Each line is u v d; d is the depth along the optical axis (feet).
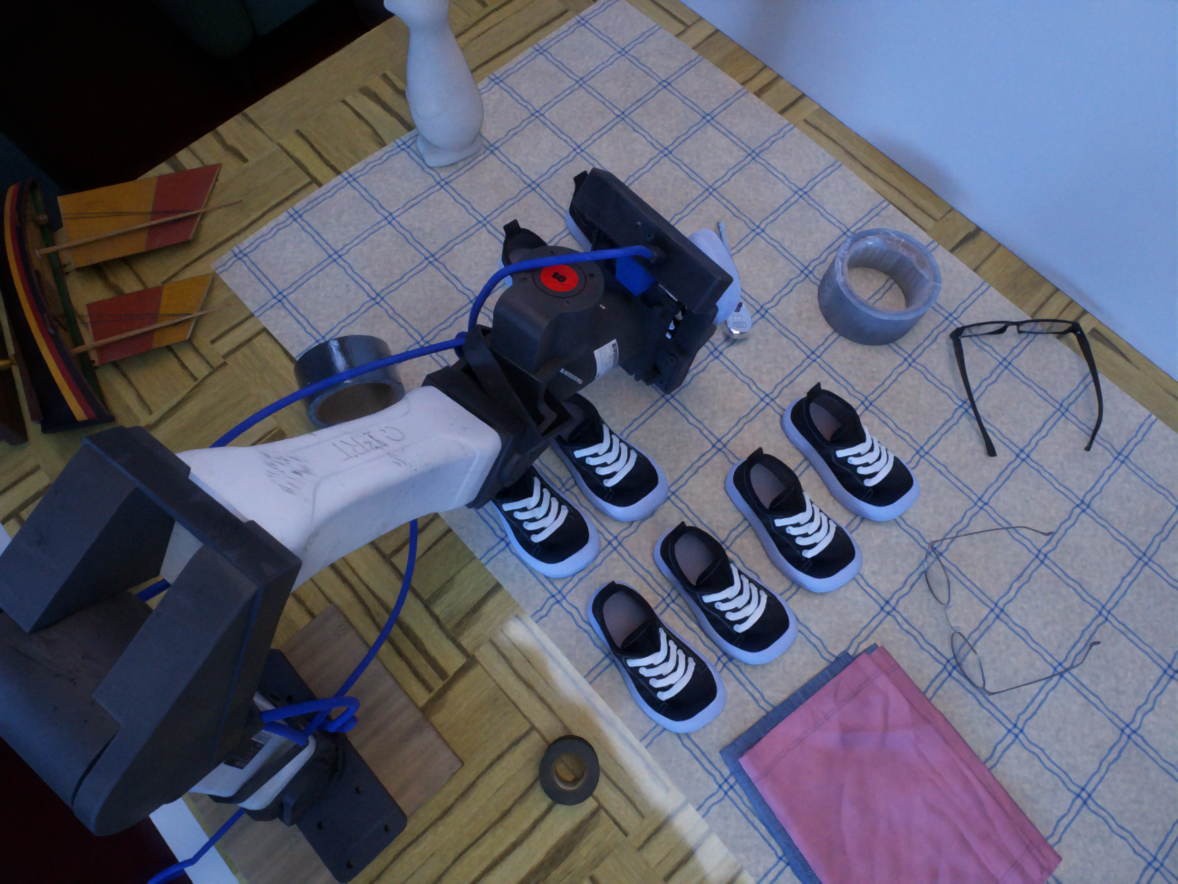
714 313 1.638
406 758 1.962
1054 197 2.328
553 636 2.114
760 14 2.743
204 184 2.648
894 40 2.388
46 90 6.182
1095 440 2.343
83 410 2.172
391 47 2.911
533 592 2.157
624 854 1.929
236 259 2.546
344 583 2.170
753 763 1.946
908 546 2.216
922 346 2.455
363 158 2.715
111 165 5.906
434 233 2.590
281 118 2.779
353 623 2.130
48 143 5.982
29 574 0.801
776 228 2.613
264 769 1.387
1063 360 2.443
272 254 2.554
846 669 2.060
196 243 2.579
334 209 2.622
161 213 2.570
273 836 1.892
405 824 1.890
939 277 2.332
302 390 1.463
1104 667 2.096
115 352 2.319
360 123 2.773
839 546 2.097
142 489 0.804
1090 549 2.218
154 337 2.356
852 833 1.915
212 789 1.224
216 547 0.781
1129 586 2.179
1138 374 2.439
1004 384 2.409
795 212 2.638
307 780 1.559
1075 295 2.515
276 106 2.800
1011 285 2.554
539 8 2.993
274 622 0.847
